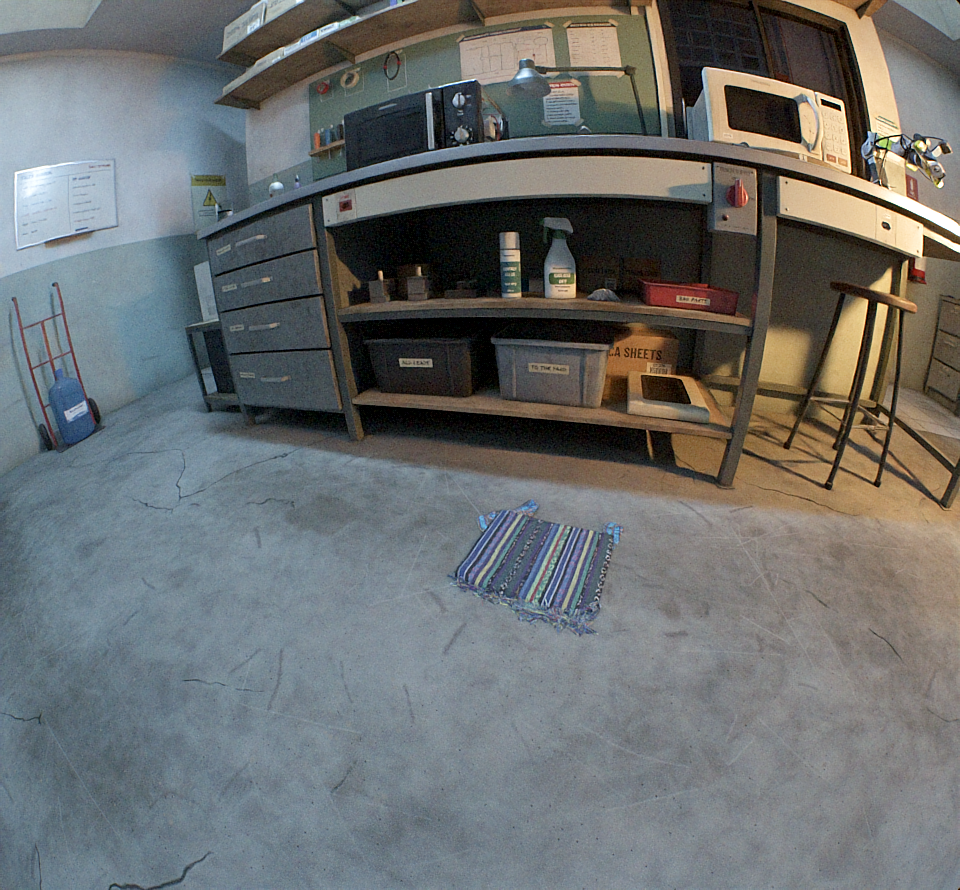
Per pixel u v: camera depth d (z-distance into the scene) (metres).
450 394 1.231
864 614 0.483
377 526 0.918
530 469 1.125
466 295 1.086
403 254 1.536
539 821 0.332
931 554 0.529
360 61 1.239
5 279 1.055
